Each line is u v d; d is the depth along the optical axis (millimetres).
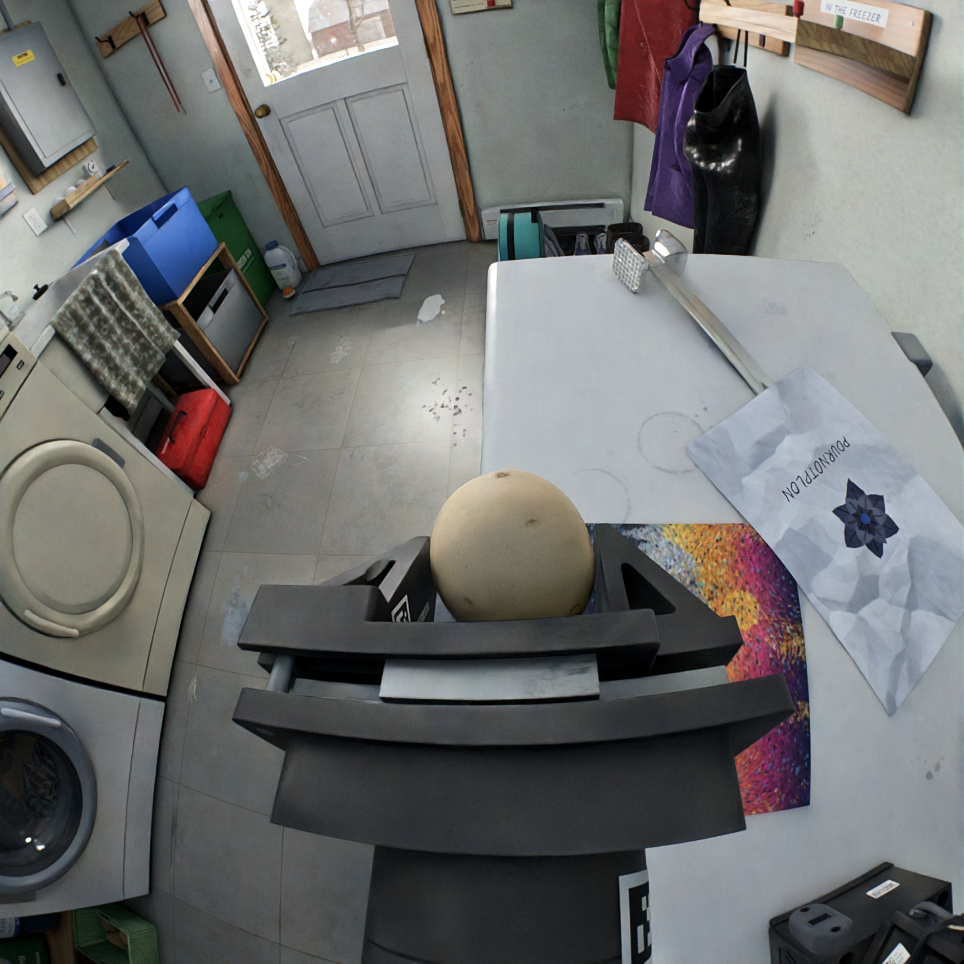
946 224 288
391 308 1896
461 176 1794
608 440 346
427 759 64
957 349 322
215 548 1364
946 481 263
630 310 425
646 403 360
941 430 288
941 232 300
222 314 1692
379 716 68
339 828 56
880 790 166
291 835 850
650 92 936
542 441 356
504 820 55
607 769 58
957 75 171
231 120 1460
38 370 738
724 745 57
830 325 378
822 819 170
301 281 2210
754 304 408
